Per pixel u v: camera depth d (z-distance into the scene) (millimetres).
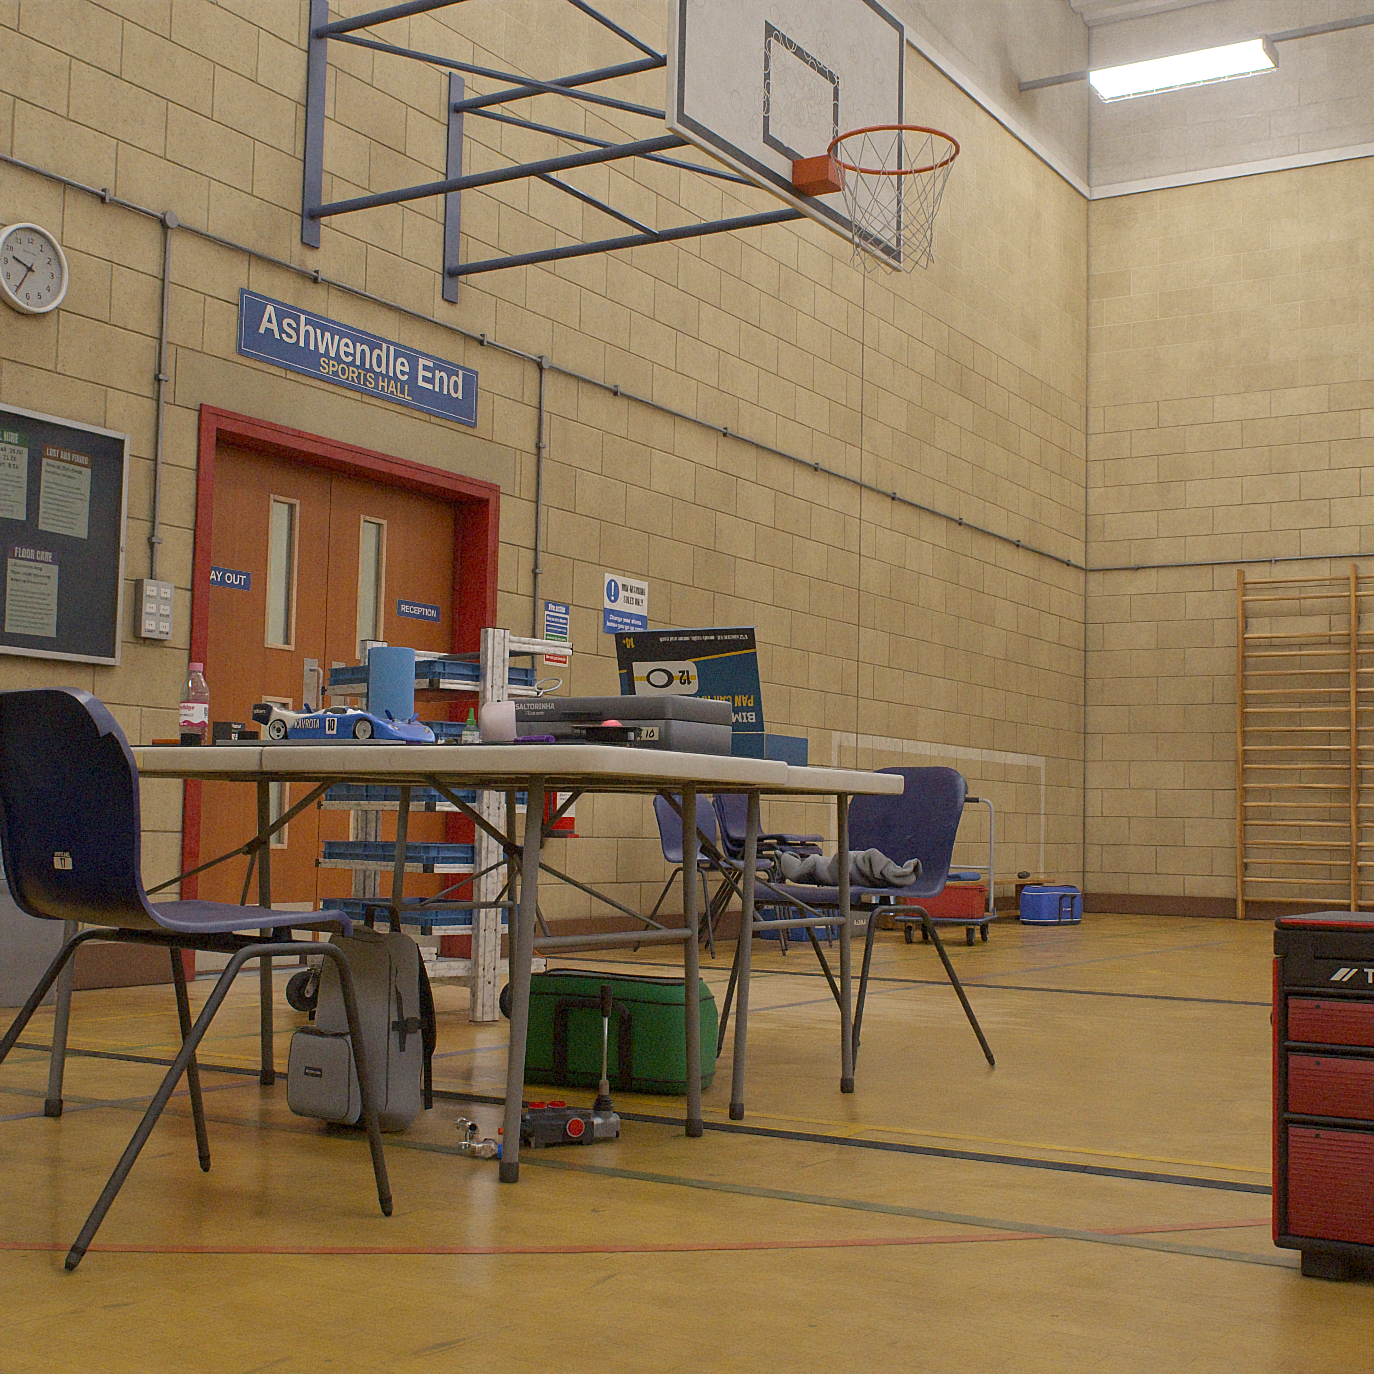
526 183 8892
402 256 8105
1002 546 13949
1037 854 14452
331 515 7947
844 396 11740
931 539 12844
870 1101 4252
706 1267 2605
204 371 7100
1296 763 14513
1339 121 14689
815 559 11366
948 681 13049
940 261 13061
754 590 10712
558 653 5916
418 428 8176
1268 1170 3462
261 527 7590
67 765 2740
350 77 7837
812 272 11398
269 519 7624
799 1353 2186
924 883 5006
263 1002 4306
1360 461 14424
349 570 8038
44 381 6460
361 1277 2504
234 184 7252
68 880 2781
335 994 3752
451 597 8631
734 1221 2916
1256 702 14704
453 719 8581
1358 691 14203
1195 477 15081
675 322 10026
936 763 12850
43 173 6444
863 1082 4573
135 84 6834
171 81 6982
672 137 6697
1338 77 14716
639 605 9667
